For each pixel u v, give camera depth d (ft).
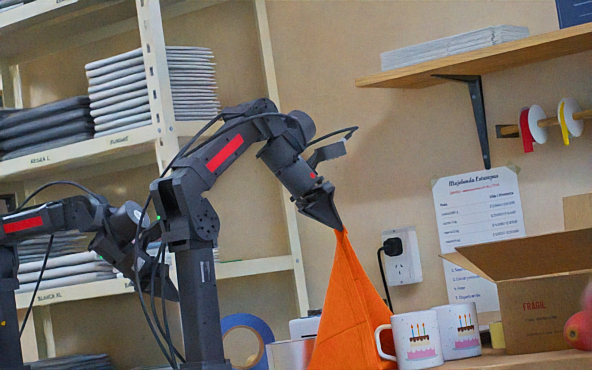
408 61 9.674
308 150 11.183
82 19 11.907
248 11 11.487
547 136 9.790
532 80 10.005
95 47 12.514
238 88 11.577
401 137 10.669
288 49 11.264
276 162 8.510
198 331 7.921
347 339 8.392
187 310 7.984
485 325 9.949
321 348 8.444
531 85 10.011
